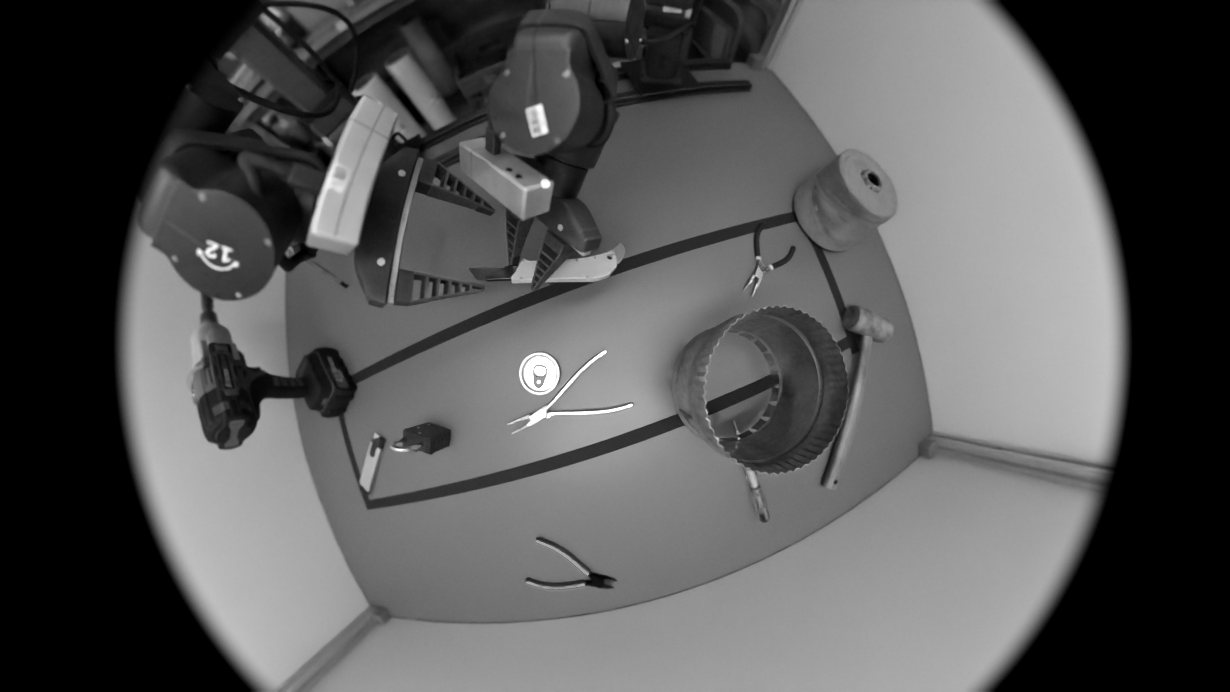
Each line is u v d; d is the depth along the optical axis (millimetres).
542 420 355
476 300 370
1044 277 117
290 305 374
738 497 343
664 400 356
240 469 198
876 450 345
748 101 405
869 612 162
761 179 386
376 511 338
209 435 108
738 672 169
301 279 379
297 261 99
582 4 99
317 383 289
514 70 99
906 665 85
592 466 349
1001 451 189
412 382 359
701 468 348
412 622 308
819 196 313
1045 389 130
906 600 146
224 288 54
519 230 251
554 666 228
